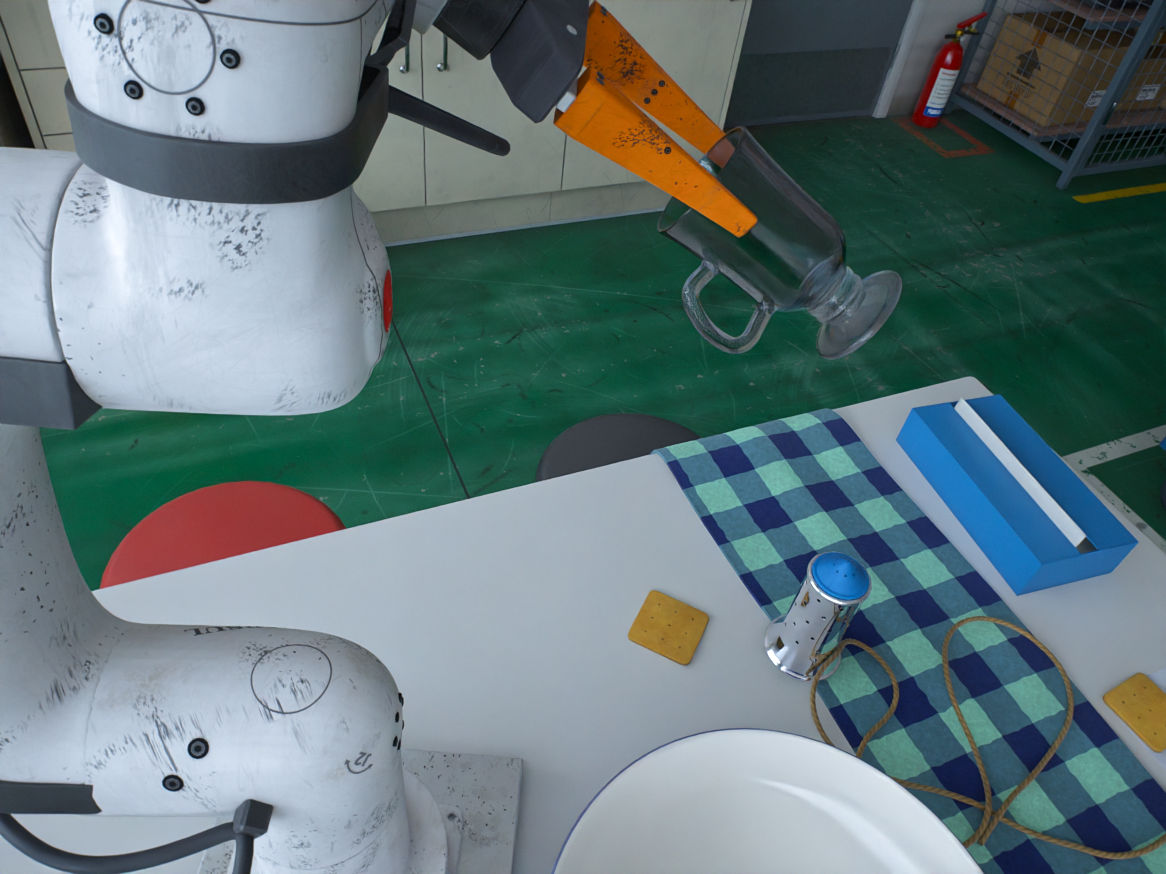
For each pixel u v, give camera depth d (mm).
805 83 3250
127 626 363
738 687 702
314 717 339
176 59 192
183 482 1736
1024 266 2749
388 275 275
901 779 655
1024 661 745
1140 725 710
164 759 329
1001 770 667
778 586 777
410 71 2053
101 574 1560
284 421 1890
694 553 798
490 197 2385
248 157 206
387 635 701
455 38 419
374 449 1859
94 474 1725
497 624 720
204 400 256
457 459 1864
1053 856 623
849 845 572
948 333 2423
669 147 423
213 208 213
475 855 570
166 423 1848
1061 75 3196
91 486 1702
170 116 199
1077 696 726
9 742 316
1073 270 2766
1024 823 639
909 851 554
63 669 329
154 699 333
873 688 709
